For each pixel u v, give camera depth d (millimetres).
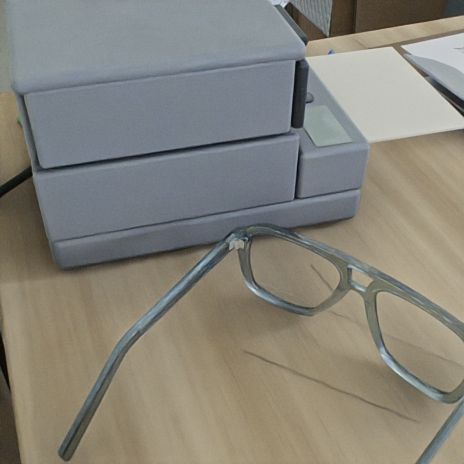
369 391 324
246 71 323
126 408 317
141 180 349
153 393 323
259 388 325
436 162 469
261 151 358
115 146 331
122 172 343
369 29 1412
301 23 1383
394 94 426
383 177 455
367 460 297
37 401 319
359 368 334
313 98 411
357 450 300
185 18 345
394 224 418
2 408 440
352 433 307
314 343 346
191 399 320
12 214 425
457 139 491
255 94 333
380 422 311
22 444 303
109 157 335
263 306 366
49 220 351
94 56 312
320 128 387
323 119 394
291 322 357
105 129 323
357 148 375
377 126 397
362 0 1371
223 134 344
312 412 315
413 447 301
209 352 342
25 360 338
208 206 374
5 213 425
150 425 310
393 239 407
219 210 378
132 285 378
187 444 302
